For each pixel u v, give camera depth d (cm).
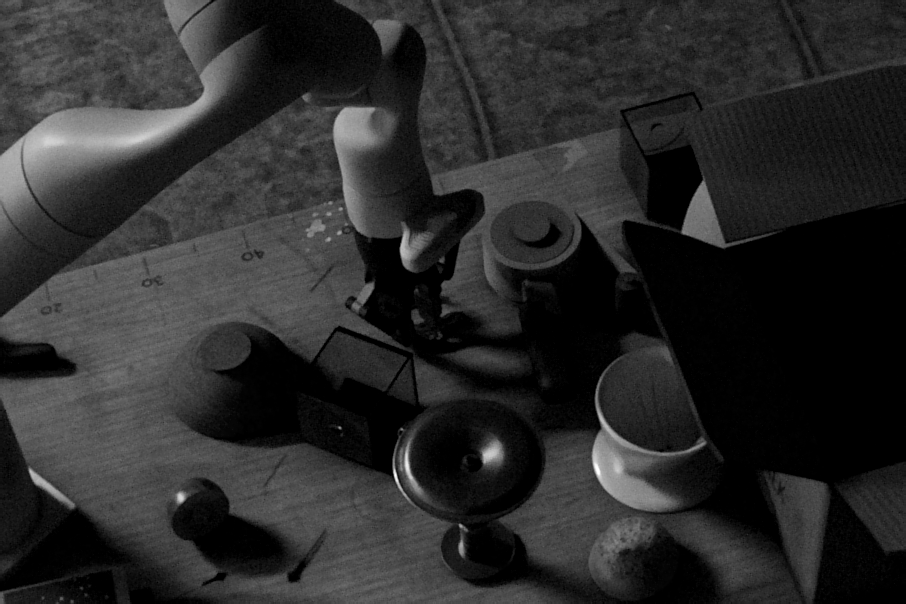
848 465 175.3
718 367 153.6
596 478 177.3
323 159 305.3
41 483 178.7
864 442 176.7
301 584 172.4
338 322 190.1
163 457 181.7
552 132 305.7
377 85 158.7
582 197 197.9
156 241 297.2
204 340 182.9
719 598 168.8
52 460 182.2
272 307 191.8
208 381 181.1
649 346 186.0
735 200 167.8
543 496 176.4
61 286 195.2
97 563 175.0
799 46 314.1
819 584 162.5
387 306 183.2
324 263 194.8
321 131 309.0
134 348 189.8
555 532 174.0
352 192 170.0
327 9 142.7
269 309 191.7
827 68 310.7
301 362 187.4
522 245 187.5
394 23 159.6
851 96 171.4
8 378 188.5
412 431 164.7
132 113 136.7
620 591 167.8
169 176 136.1
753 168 168.9
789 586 169.0
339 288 192.7
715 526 173.3
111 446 182.8
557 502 176.0
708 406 148.8
